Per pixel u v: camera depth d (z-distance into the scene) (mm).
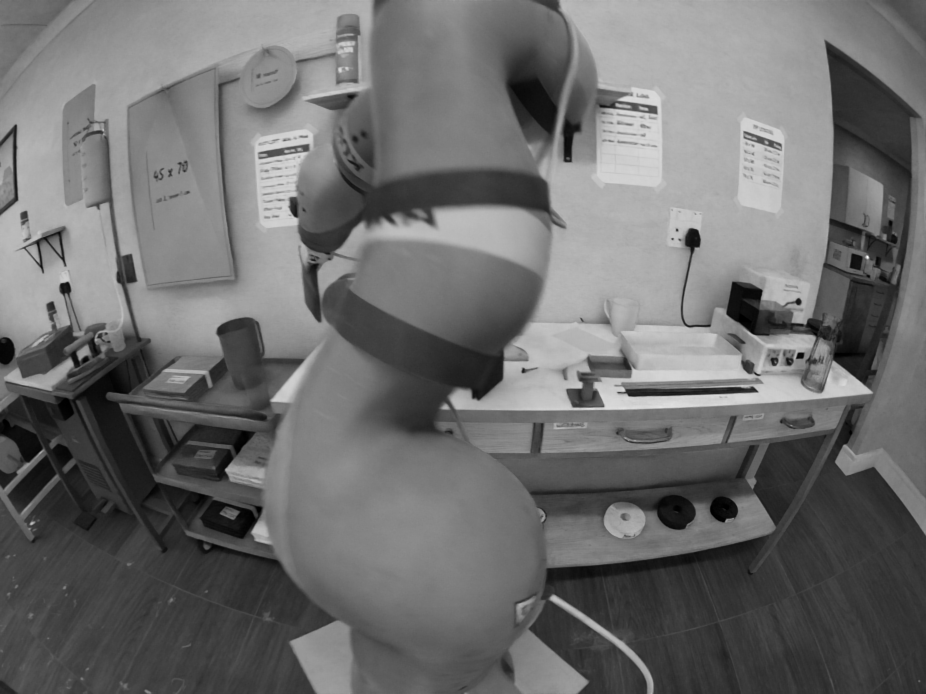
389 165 233
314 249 667
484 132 211
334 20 831
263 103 890
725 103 832
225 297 1234
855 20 472
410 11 194
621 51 820
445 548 200
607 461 1410
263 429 940
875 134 1911
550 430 831
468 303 220
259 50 815
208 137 931
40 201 1068
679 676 817
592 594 1198
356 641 327
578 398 775
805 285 834
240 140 999
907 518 915
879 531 968
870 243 2654
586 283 1130
